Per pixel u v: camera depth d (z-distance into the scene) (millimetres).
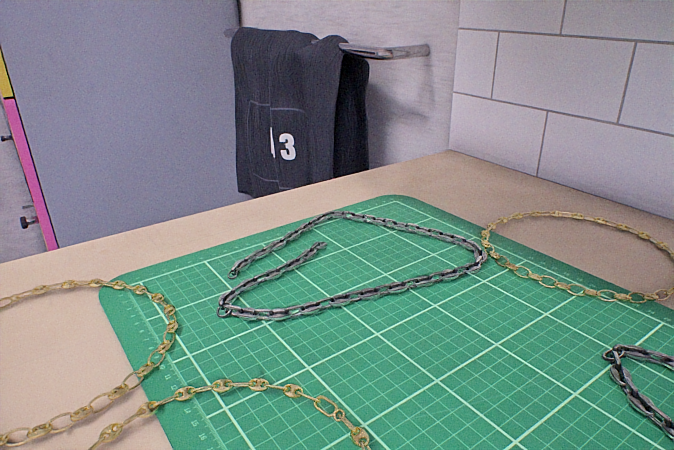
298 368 273
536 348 285
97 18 904
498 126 574
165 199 1104
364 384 261
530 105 532
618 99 454
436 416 241
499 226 438
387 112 744
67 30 884
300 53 715
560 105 504
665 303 327
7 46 842
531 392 254
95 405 253
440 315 315
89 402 246
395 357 280
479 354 281
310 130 727
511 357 278
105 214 1039
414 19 649
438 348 286
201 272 369
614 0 435
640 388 255
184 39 1006
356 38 759
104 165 1004
